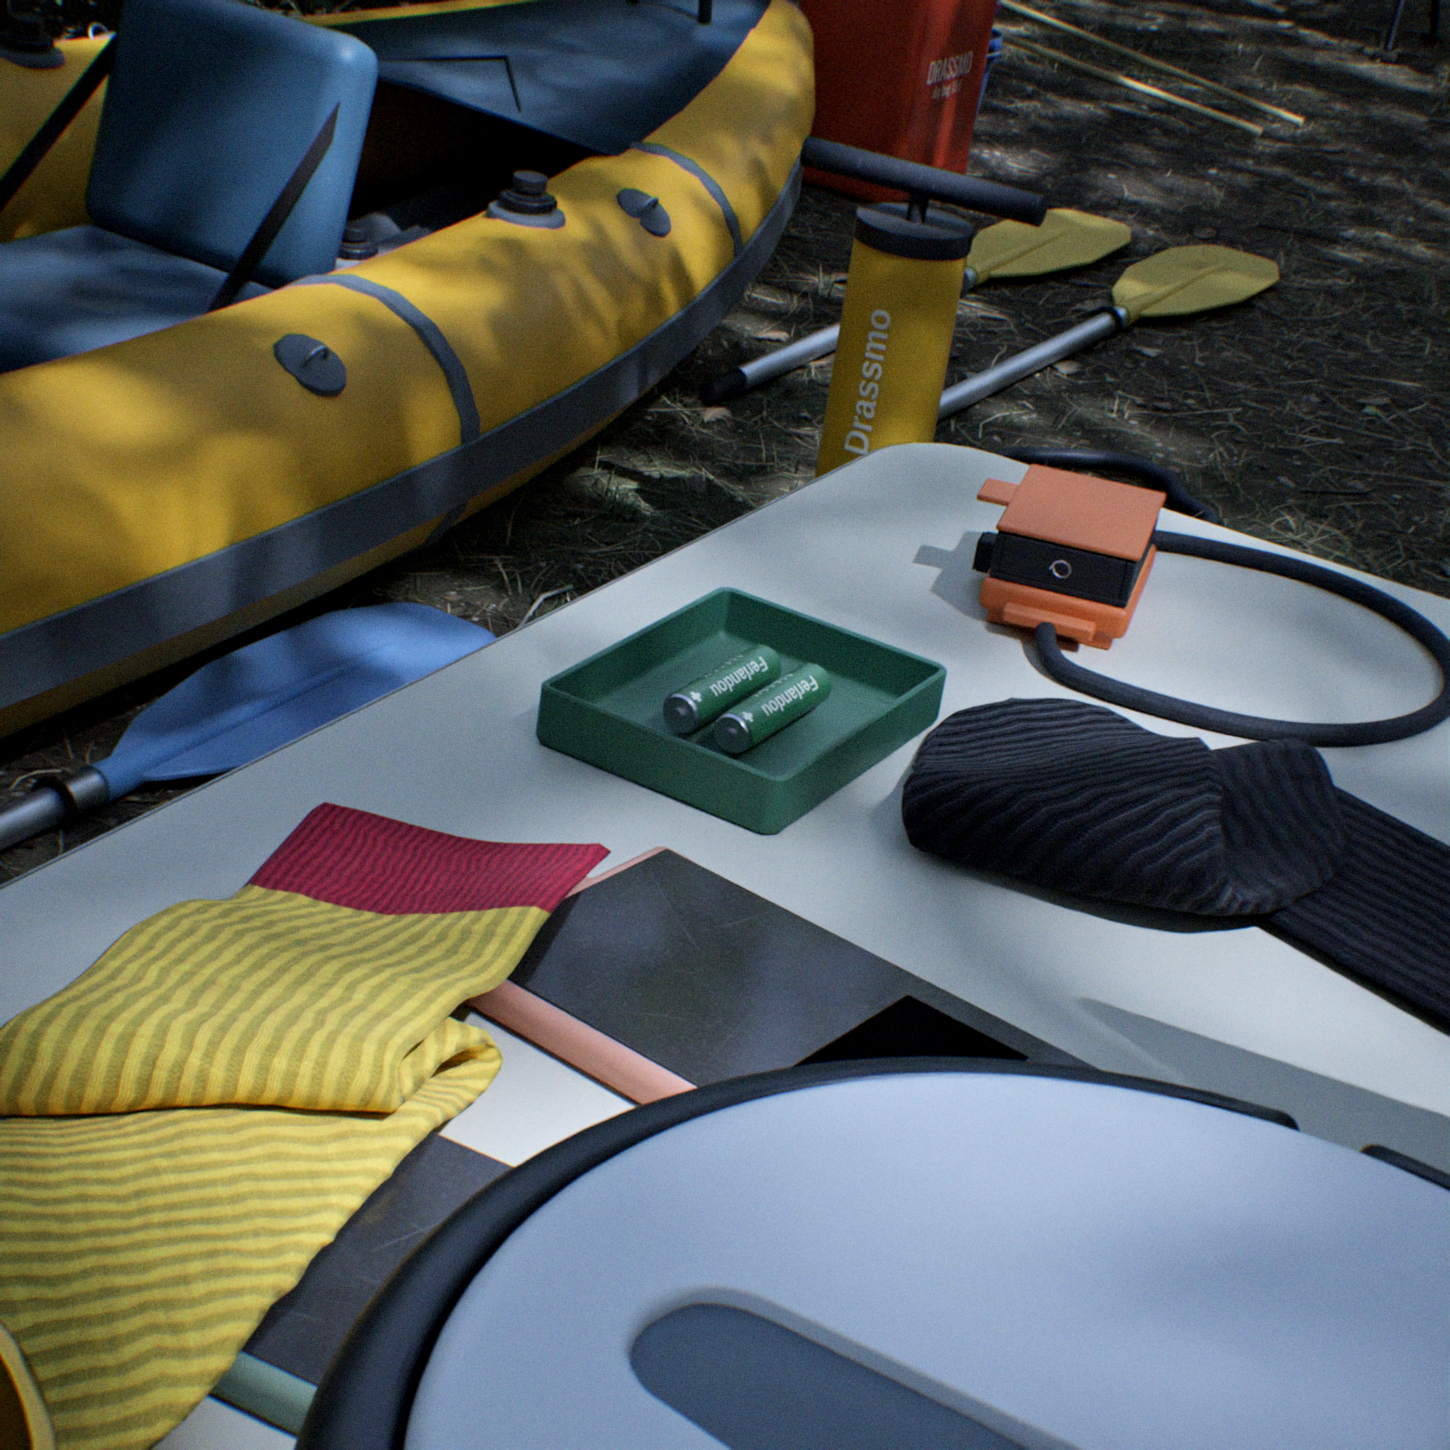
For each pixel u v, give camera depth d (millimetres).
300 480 2174
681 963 553
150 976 501
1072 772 638
